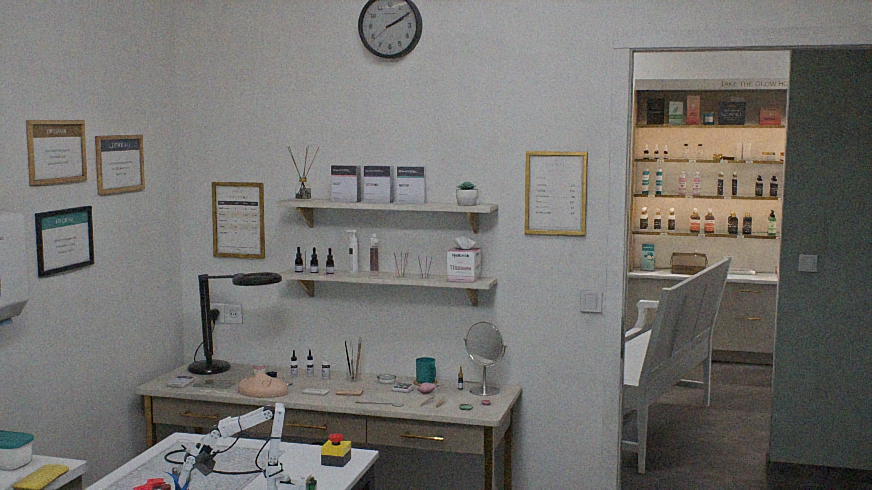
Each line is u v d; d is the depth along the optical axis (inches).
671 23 138.79
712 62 285.02
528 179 146.65
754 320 278.05
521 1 144.08
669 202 292.45
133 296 151.42
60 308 133.88
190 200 163.21
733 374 269.61
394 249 154.59
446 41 147.91
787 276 188.60
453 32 147.44
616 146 142.60
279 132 157.25
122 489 97.47
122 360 149.14
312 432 143.03
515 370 151.83
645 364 190.39
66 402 135.99
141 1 150.41
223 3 156.92
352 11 151.28
